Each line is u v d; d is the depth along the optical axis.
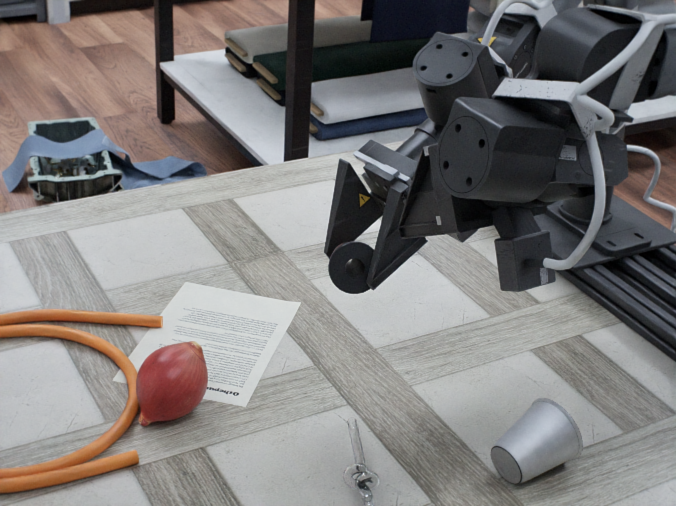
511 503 1.004
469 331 1.252
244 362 1.173
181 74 3.462
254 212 1.478
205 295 1.286
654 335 1.244
